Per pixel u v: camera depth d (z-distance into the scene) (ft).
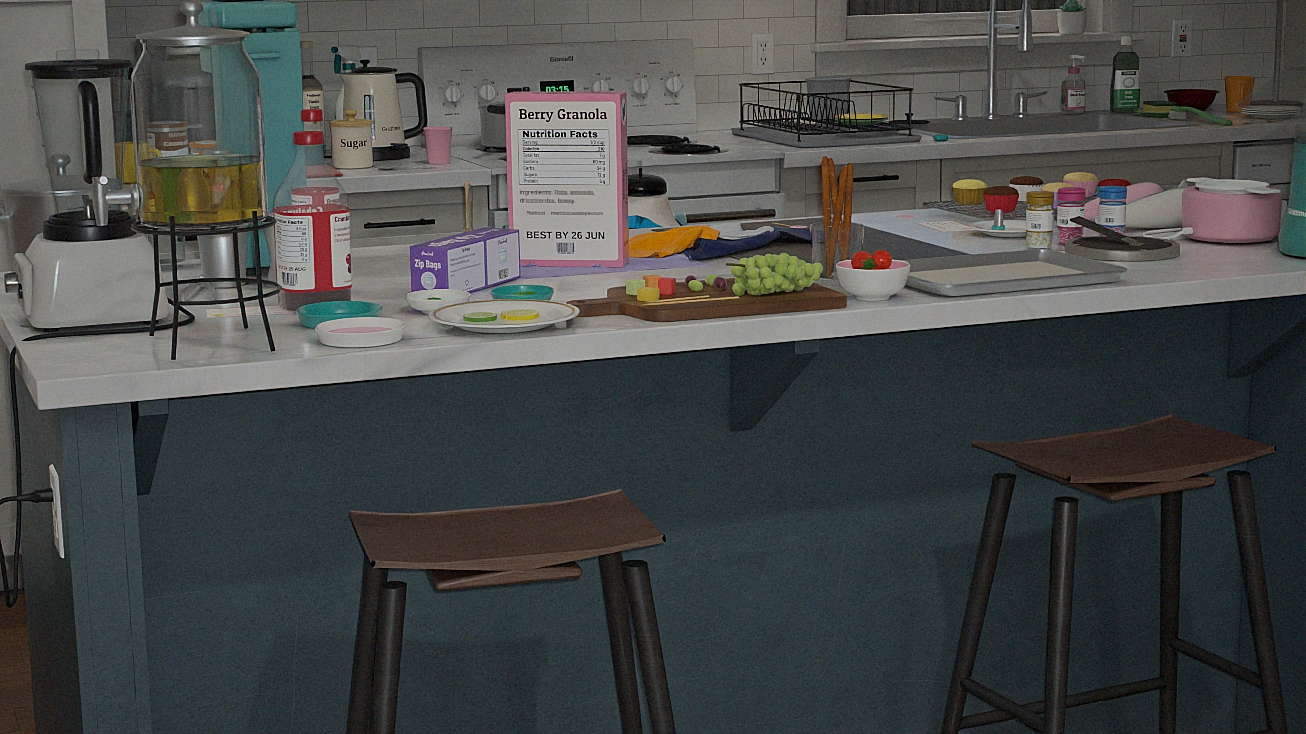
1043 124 19.908
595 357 9.593
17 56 14.905
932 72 19.890
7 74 14.902
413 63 18.015
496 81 18.093
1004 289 10.446
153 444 9.368
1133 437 11.099
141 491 9.859
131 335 9.669
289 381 9.088
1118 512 11.988
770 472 11.114
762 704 11.358
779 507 11.173
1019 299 10.368
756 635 11.266
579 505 9.873
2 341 15.229
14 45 14.884
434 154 16.650
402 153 17.102
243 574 10.158
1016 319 10.383
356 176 15.904
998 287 10.422
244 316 9.730
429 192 16.220
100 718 9.193
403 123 18.080
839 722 11.560
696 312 9.848
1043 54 20.244
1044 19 20.552
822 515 11.279
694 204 16.936
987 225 12.574
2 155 14.991
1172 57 20.819
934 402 11.405
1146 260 11.392
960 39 19.715
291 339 9.519
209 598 10.118
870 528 11.404
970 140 17.923
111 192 9.109
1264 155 18.986
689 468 10.935
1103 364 11.764
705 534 11.040
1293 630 11.990
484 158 17.013
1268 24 21.165
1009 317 10.366
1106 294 10.550
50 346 9.436
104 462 8.993
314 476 10.198
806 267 10.167
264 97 11.153
